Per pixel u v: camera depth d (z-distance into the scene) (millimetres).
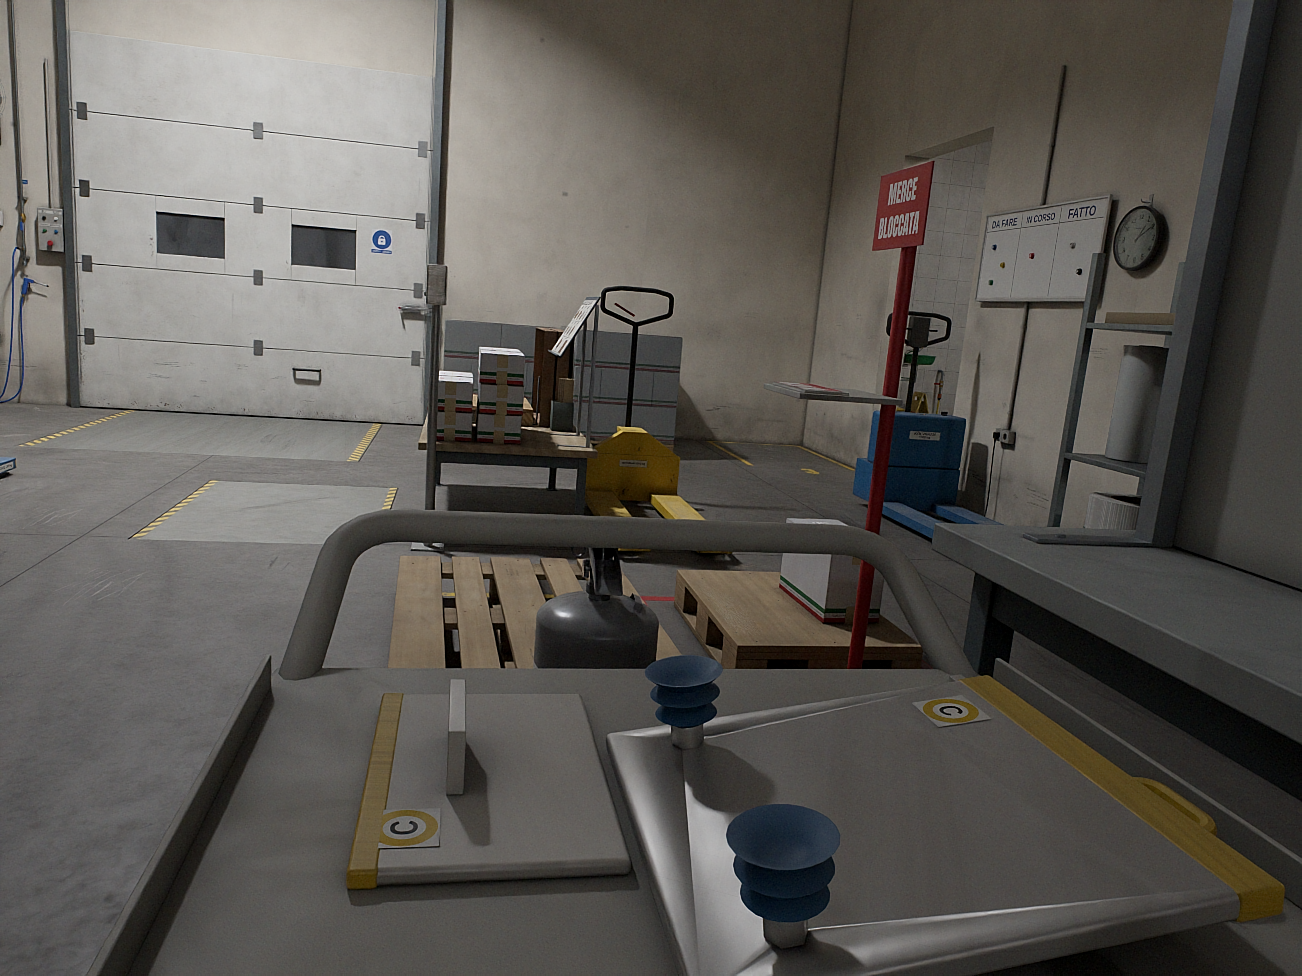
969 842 378
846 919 337
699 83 7820
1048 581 919
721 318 8263
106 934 1521
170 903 348
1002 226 5499
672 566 4060
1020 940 322
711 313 8236
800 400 8560
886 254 7089
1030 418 5223
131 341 7310
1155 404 3909
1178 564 1017
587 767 461
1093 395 4712
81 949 1483
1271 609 860
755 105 7945
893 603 3770
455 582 3095
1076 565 973
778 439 8596
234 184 7226
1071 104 4980
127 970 310
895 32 7093
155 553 3635
